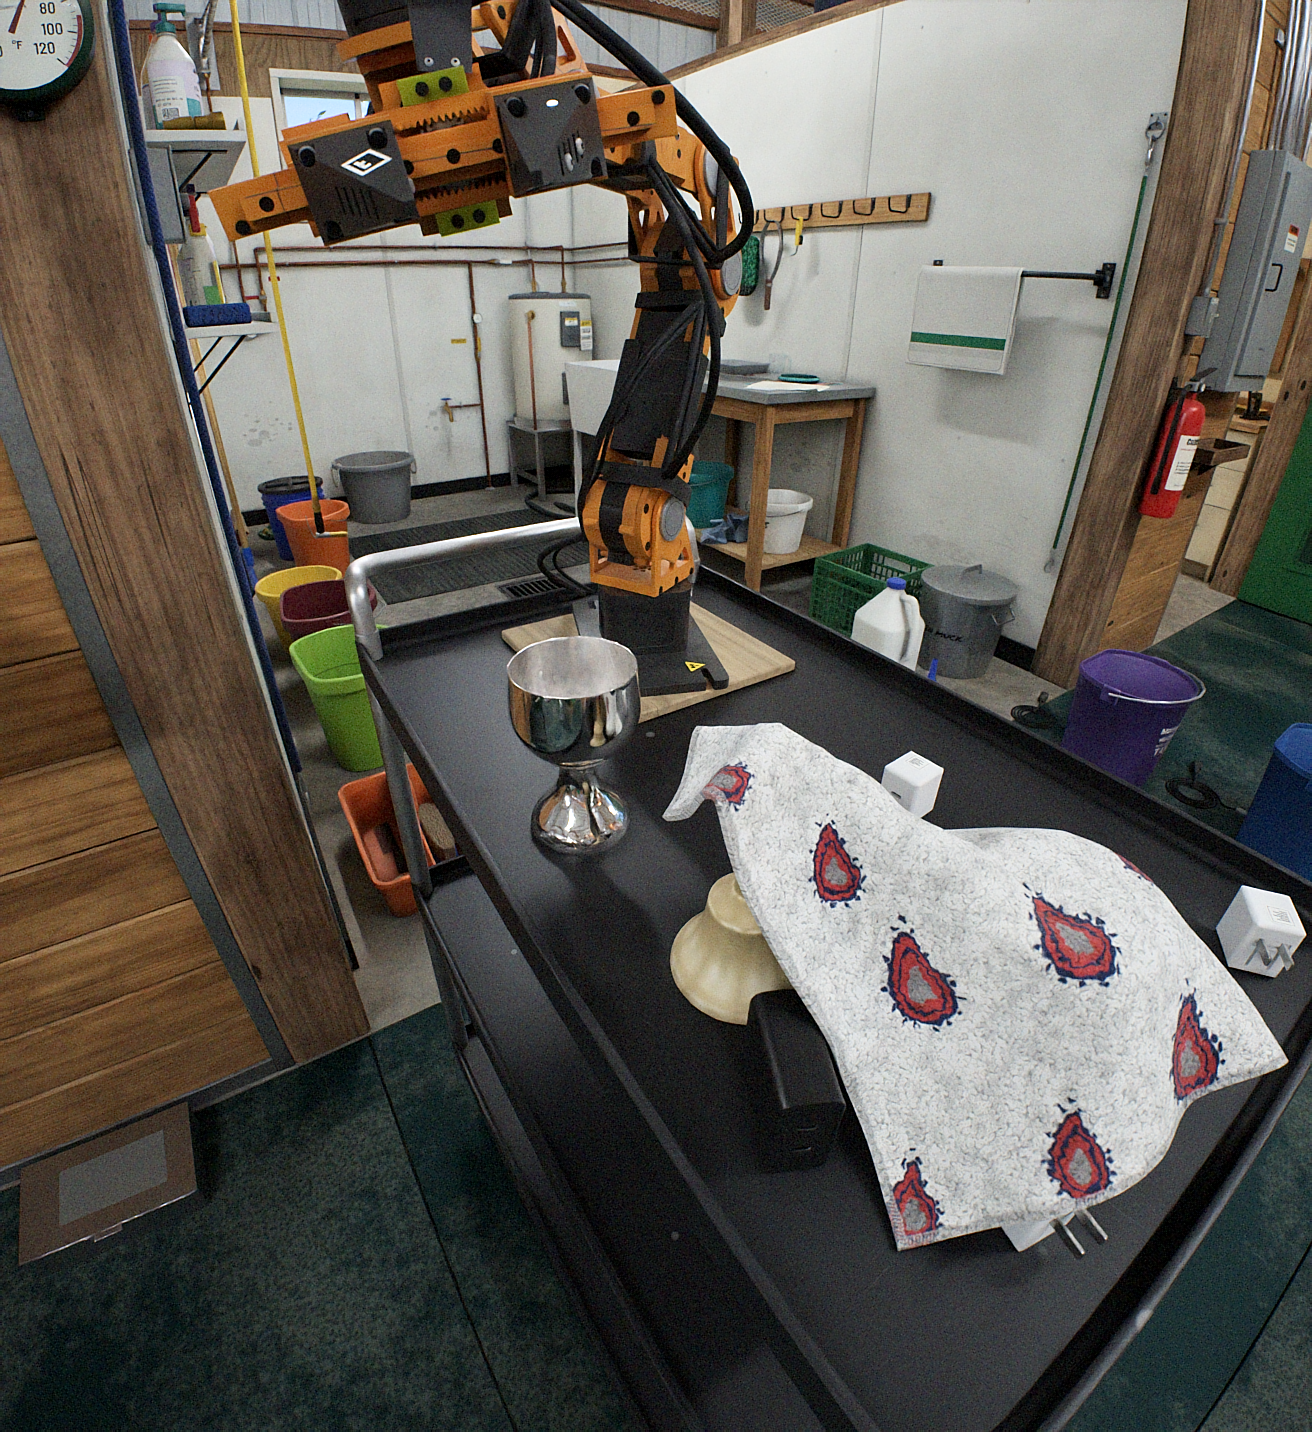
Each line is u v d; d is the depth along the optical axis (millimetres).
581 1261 814
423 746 548
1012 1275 257
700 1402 456
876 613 2281
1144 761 1813
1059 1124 254
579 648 481
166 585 766
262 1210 971
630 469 600
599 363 3653
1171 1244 257
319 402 3930
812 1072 279
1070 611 2279
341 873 1598
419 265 3895
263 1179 1011
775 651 719
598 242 4062
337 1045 1212
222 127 1136
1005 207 2082
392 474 3884
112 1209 902
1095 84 1744
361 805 1718
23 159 539
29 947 852
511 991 771
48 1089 946
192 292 1460
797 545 2981
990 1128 271
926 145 2232
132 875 894
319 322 3749
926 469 2629
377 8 296
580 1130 637
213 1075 1104
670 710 632
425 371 4176
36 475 656
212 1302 857
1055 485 2221
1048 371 2133
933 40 2082
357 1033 1226
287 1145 1060
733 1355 482
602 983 385
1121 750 1810
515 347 4133
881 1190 289
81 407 652
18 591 694
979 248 2198
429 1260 927
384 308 3898
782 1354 239
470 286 4075
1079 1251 240
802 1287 257
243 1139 1063
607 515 614
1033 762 567
